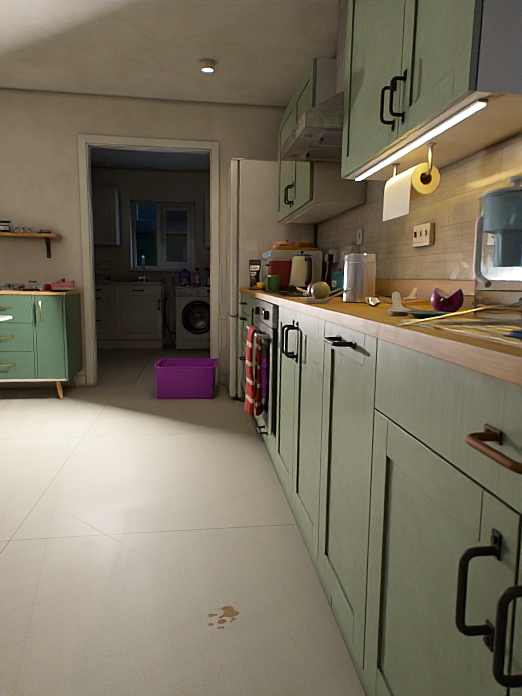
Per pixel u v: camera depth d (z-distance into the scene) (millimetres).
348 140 2018
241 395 3923
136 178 6871
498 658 513
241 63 3459
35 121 4072
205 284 7143
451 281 1792
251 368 2329
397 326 829
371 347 997
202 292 6593
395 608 903
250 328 2428
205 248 7121
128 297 6504
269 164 3730
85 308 4307
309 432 1581
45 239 4121
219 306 4471
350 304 1547
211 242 4386
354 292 1643
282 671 1252
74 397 4007
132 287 6493
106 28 3015
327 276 3537
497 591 586
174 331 7222
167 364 4338
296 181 3073
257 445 2918
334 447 1294
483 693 618
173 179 6937
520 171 1437
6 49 3329
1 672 1242
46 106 4068
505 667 573
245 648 1326
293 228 3818
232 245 3774
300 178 2955
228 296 4076
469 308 1260
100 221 6584
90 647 1324
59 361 3848
